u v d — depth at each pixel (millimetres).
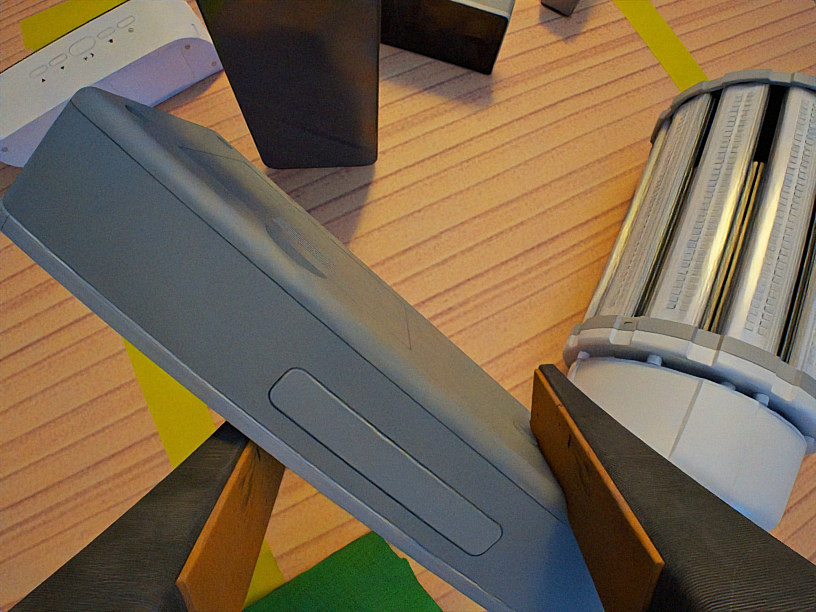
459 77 360
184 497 67
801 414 183
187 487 69
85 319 301
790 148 215
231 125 338
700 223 220
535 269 329
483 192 339
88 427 286
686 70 379
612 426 81
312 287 75
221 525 66
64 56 286
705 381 191
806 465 312
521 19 377
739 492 179
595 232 339
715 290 216
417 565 282
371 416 80
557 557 88
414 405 79
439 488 83
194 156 81
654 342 201
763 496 180
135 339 75
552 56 371
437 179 339
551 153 351
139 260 72
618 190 348
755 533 55
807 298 195
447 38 336
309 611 259
